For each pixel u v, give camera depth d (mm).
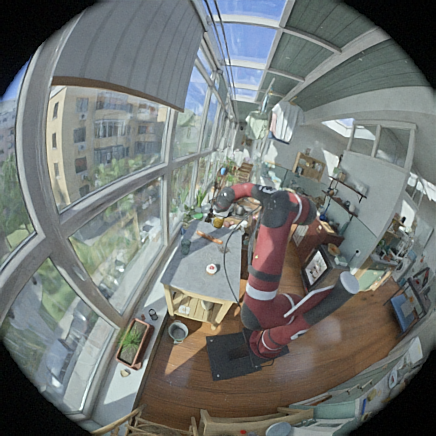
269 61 1001
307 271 1883
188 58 590
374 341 739
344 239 1625
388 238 1572
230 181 2506
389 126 671
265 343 507
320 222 1883
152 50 303
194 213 1815
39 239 216
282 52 760
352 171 1583
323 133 3033
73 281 380
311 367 764
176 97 748
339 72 640
